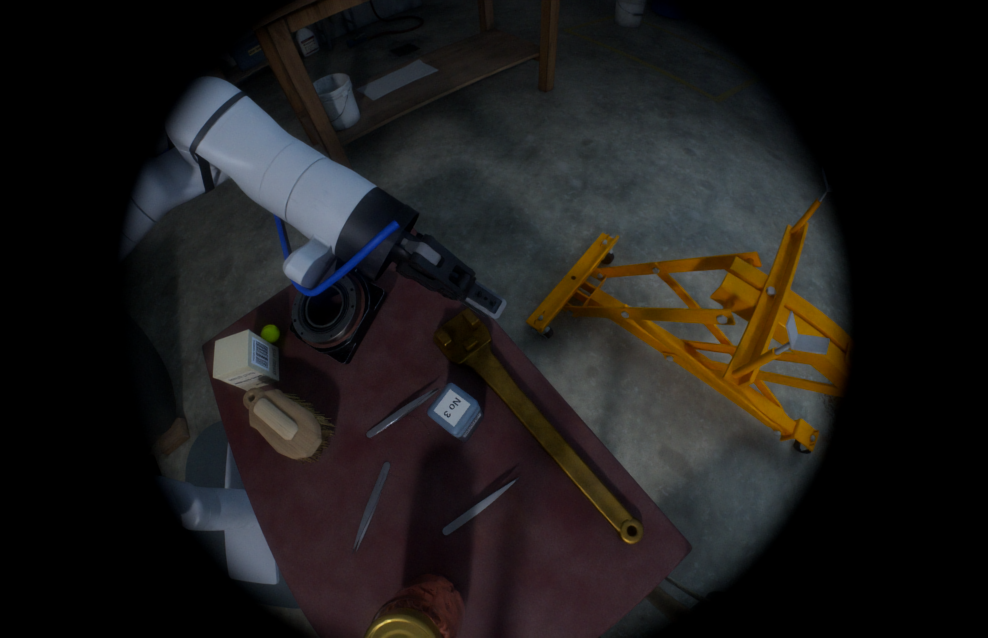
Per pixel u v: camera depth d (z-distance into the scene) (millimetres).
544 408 439
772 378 753
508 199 1483
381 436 439
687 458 935
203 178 260
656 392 1037
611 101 1803
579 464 392
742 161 1510
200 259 1494
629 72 1961
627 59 2051
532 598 338
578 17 2466
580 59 2073
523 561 358
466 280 279
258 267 1426
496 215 1443
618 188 1465
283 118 2041
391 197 285
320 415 458
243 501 632
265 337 496
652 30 2307
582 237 1350
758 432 942
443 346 469
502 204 1471
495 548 367
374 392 468
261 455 436
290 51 999
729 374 577
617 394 1046
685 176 1477
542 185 1508
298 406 418
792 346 423
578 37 2255
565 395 1059
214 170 273
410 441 433
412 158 1679
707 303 1166
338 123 1462
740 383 561
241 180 248
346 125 1485
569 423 427
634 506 374
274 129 251
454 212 1472
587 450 410
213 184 277
